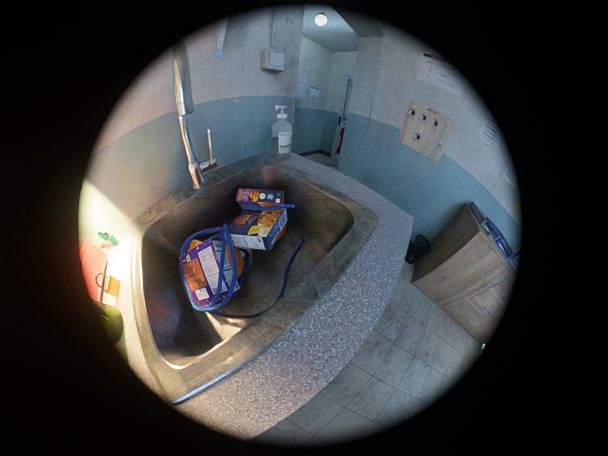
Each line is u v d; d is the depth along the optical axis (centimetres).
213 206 36.2
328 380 8.7
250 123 38.2
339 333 13.2
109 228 13.4
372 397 34.5
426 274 83.7
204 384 5.7
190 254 23.3
